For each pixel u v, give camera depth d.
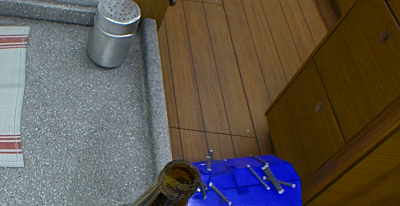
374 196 1.594
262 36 2.348
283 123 1.794
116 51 0.705
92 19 0.779
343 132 1.455
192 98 2.050
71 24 0.791
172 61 2.171
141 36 0.784
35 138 0.647
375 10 1.375
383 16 1.341
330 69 1.550
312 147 1.600
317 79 1.614
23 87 0.696
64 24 0.789
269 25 2.405
